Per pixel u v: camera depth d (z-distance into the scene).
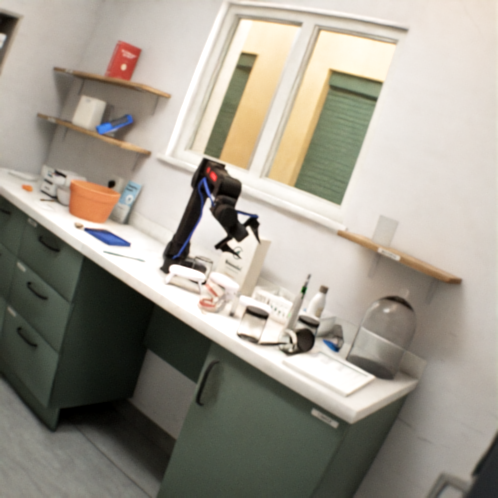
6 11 2.252
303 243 2.066
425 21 1.794
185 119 2.542
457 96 1.722
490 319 1.620
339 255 1.973
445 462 1.658
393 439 1.786
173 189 2.485
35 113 2.972
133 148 2.495
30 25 2.672
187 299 1.757
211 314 1.691
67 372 2.149
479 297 1.650
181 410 2.377
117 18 2.882
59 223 2.130
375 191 1.902
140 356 2.484
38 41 2.766
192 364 2.275
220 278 1.921
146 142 2.620
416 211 1.805
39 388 2.162
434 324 1.739
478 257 1.661
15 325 2.300
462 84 1.709
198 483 1.609
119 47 2.560
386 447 1.799
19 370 2.270
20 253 2.300
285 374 1.431
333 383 1.406
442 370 1.706
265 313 1.558
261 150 2.275
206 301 1.707
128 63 2.649
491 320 1.618
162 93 2.491
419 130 1.808
